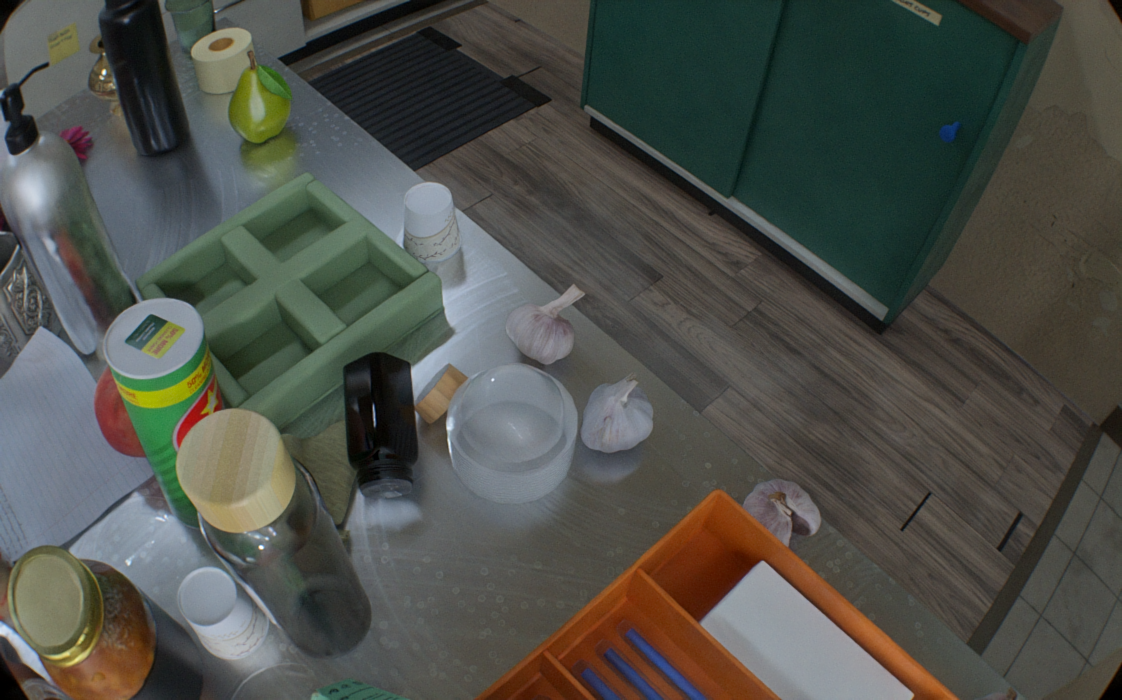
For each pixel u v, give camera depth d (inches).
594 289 73.31
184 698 16.87
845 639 19.04
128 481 22.16
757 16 61.25
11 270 22.03
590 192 81.65
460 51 97.68
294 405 23.59
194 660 17.84
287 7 85.63
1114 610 53.68
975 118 51.71
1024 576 56.47
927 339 71.93
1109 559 57.08
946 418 66.28
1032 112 57.14
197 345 17.09
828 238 69.93
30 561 13.84
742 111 68.57
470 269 28.37
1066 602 54.78
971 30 47.83
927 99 54.18
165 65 29.12
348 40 98.83
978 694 19.29
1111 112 50.07
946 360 70.45
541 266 74.75
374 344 25.07
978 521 59.85
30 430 22.83
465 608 20.74
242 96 30.36
